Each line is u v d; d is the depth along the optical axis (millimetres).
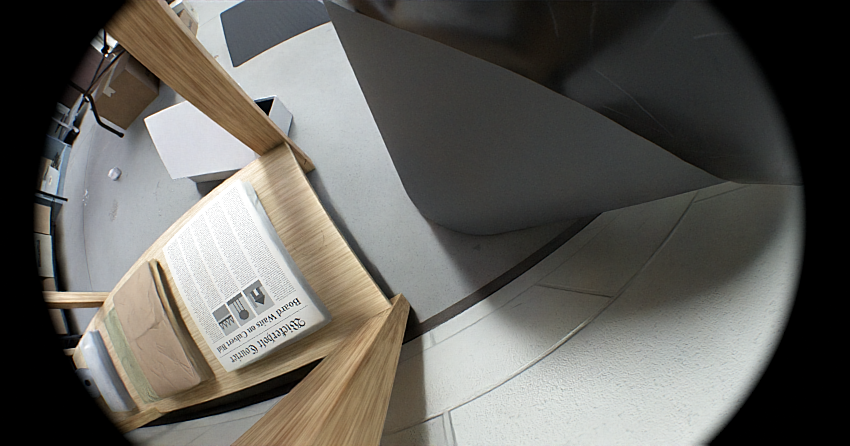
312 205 449
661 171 86
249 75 746
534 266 501
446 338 383
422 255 609
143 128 720
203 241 399
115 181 664
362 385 135
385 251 611
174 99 746
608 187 126
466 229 516
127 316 340
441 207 388
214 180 652
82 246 591
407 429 168
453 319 472
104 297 391
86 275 559
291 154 472
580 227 535
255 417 321
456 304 565
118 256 591
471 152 156
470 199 265
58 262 553
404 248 613
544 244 614
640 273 199
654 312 135
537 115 90
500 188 195
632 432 58
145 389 330
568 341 185
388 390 158
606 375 114
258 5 899
